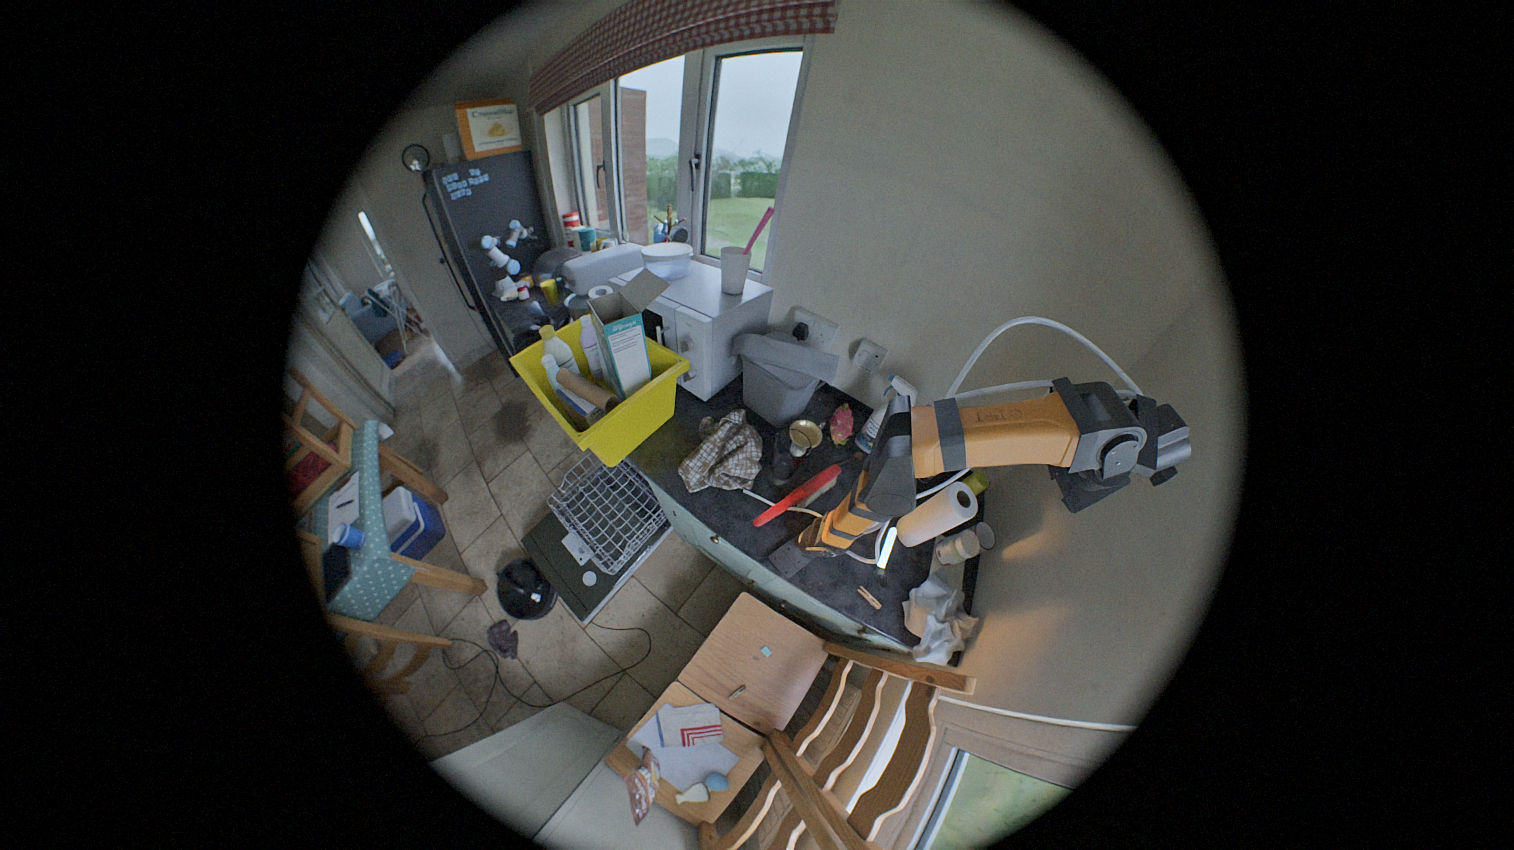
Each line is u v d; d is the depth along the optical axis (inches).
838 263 26.04
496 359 77.05
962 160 13.15
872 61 10.54
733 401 33.73
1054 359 17.68
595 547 42.48
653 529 46.33
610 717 27.03
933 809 7.46
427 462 45.52
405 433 47.50
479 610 30.97
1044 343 17.67
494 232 40.22
